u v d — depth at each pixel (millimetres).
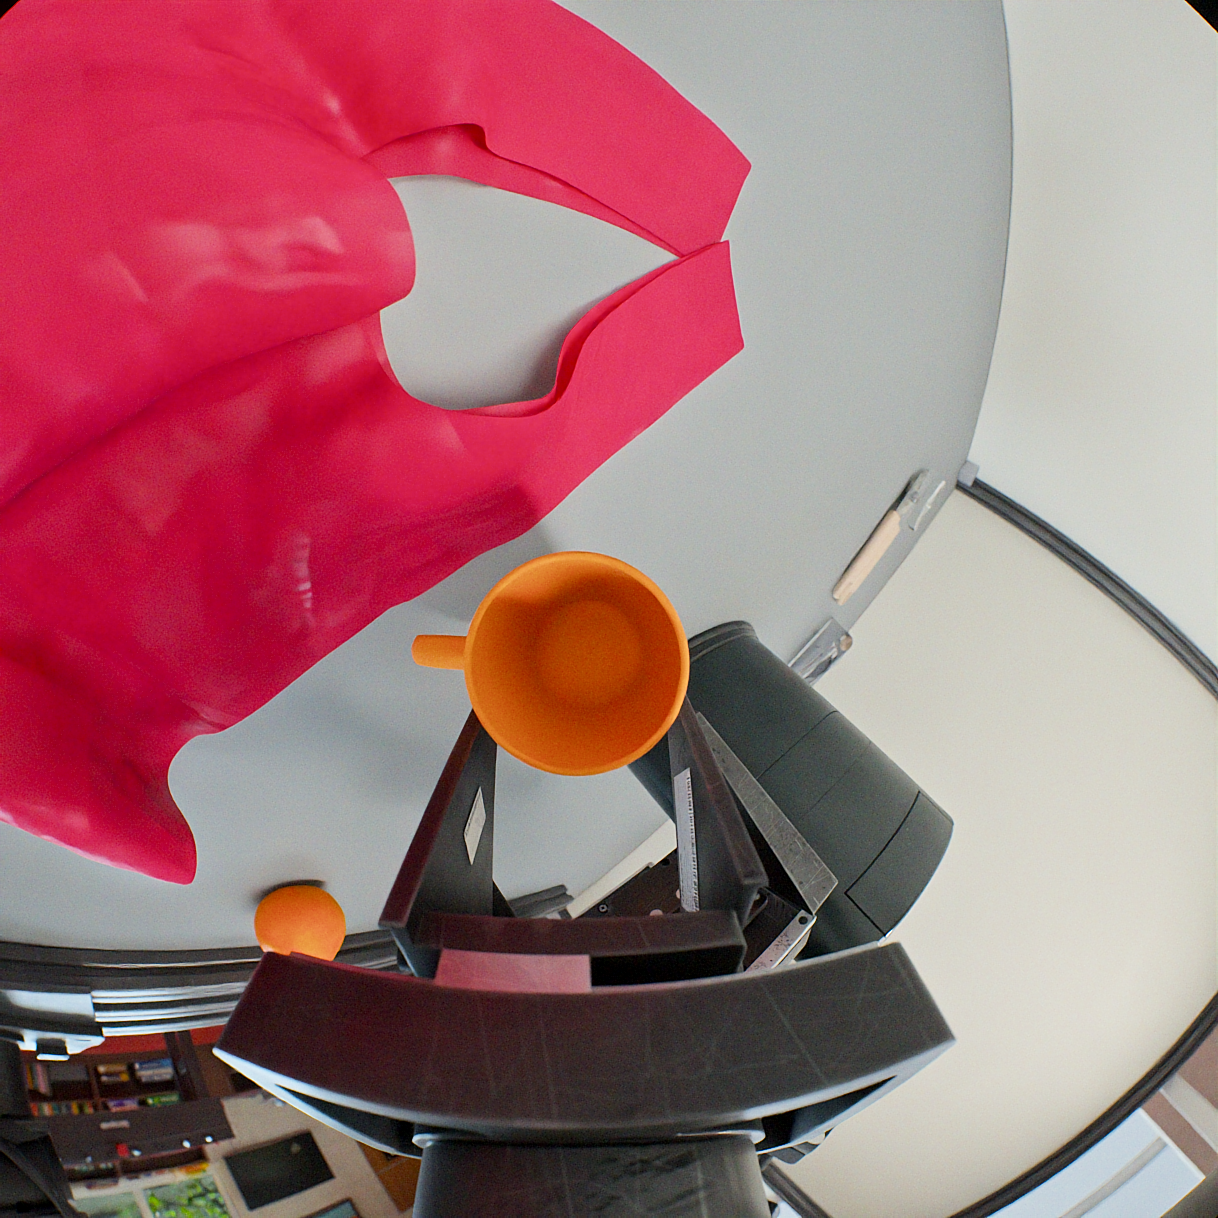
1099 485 355
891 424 301
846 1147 337
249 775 146
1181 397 175
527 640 148
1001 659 514
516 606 124
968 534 590
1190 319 117
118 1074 1056
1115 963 256
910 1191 237
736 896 62
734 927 58
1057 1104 197
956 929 424
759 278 144
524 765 279
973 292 255
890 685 598
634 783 447
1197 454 189
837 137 106
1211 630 263
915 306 218
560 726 134
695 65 69
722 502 228
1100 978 261
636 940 56
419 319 95
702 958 56
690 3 51
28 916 80
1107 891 311
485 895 98
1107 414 280
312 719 153
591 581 132
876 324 206
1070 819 385
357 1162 1966
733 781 153
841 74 82
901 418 307
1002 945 376
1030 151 137
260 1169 1296
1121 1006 217
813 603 439
